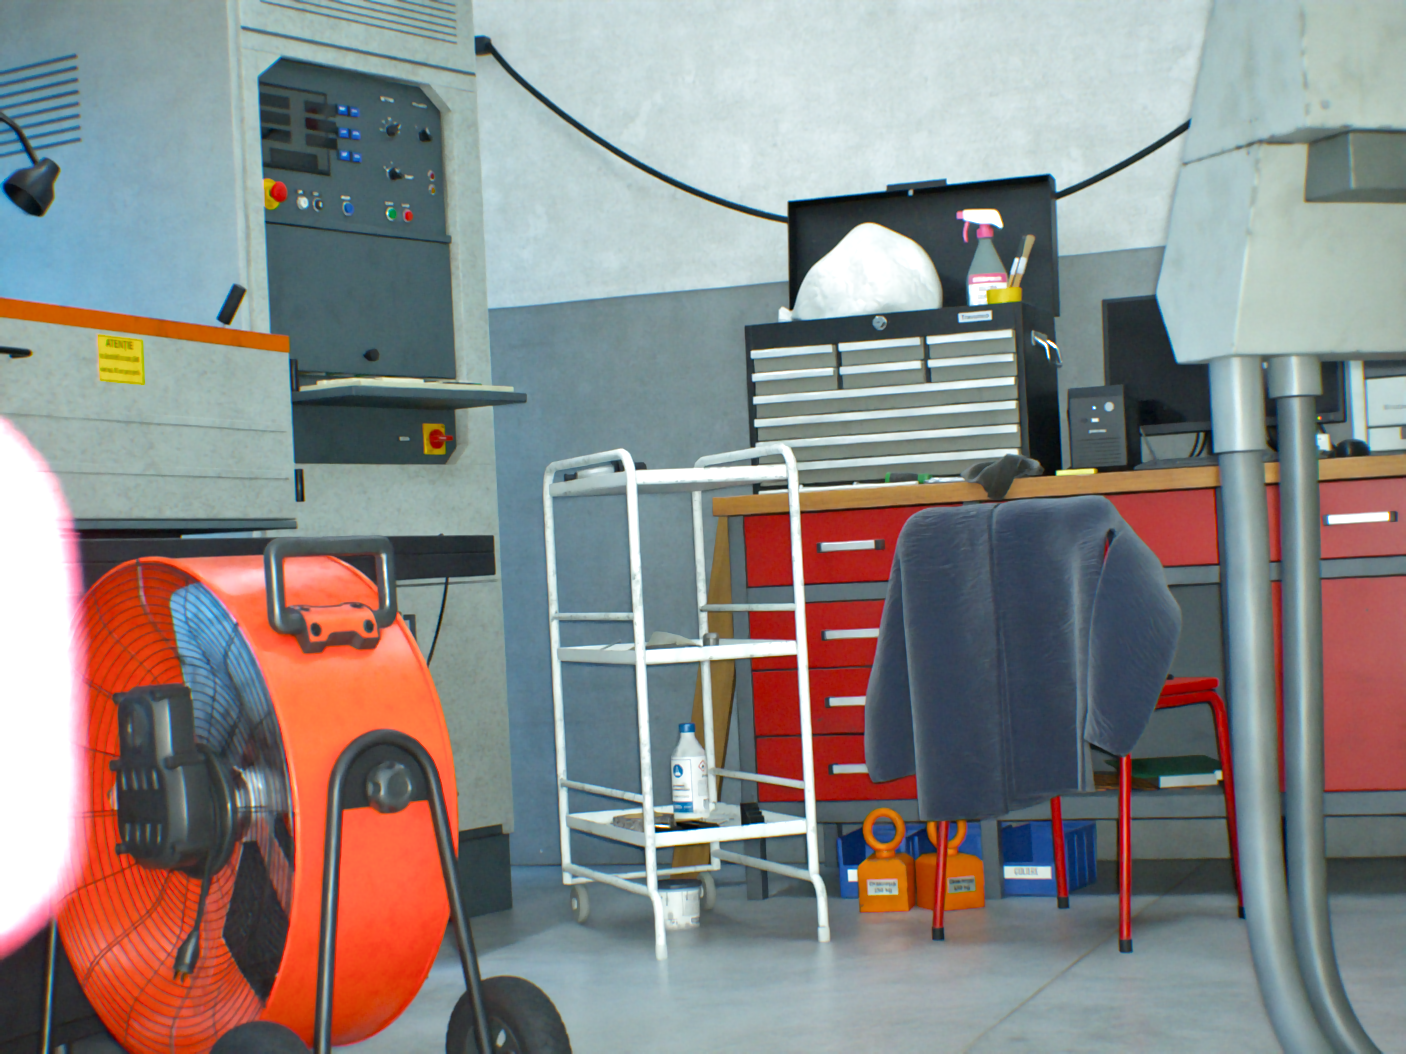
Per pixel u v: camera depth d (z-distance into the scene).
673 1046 3.724
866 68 5.857
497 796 5.333
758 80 5.949
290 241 4.943
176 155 4.909
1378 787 4.870
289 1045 2.843
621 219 6.070
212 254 4.857
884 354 5.336
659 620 6.039
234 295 4.542
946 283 5.674
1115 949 4.412
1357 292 3.040
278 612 3.009
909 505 5.254
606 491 4.930
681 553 6.019
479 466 5.341
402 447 5.198
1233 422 3.038
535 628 6.151
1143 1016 3.768
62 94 5.092
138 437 4.110
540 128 6.143
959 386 5.257
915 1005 3.961
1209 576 4.981
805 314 5.495
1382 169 2.887
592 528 6.099
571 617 4.975
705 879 5.174
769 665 5.298
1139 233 5.638
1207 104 3.022
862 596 5.228
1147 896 5.061
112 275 5.018
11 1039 3.513
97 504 3.990
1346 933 4.456
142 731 3.164
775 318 5.936
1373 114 2.878
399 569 4.620
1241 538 3.040
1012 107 5.738
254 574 3.136
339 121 5.094
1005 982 4.131
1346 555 4.889
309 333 4.973
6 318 3.793
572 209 6.115
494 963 4.623
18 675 0.300
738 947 4.664
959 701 4.549
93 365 4.001
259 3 4.876
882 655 4.636
